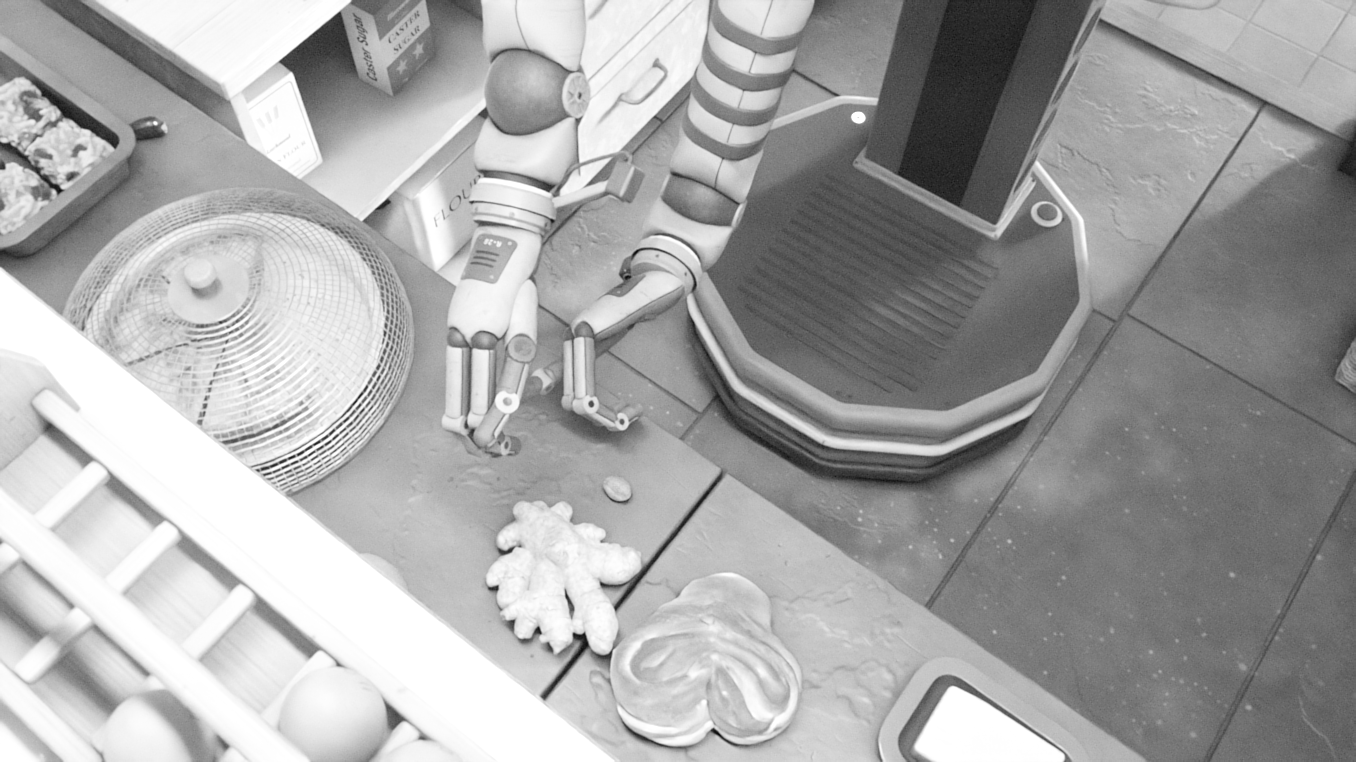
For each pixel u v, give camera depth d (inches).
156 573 22.50
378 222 79.06
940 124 70.51
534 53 34.34
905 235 74.66
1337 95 94.01
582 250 86.64
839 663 39.28
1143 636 73.02
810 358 70.37
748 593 38.91
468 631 39.75
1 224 45.69
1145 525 76.52
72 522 22.99
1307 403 80.81
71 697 21.38
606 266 85.98
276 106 61.46
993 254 73.99
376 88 69.47
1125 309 84.57
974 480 77.98
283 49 51.15
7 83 49.10
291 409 42.06
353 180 66.23
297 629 21.14
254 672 21.60
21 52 49.56
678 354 82.48
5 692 20.39
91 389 24.75
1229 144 91.61
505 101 34.44
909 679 39.04
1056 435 79.59
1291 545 75.90
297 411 42.13
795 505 77.08
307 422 43.25
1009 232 74.80
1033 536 76.13
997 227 74.17
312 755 18.97
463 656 22.08
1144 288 85.23
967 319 71.71
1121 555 75.54
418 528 41.51
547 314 84.08
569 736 21.39
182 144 49.67
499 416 33.11
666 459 42.81
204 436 24.25
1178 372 81.94
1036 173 77.09
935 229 74.89
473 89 69.46
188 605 22.20
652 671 37.18
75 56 52.01
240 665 21.66
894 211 75.48
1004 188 71.26
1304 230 87.73
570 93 34.57
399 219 76.39
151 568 21.76
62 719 20.27
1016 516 76.79
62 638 20.88
